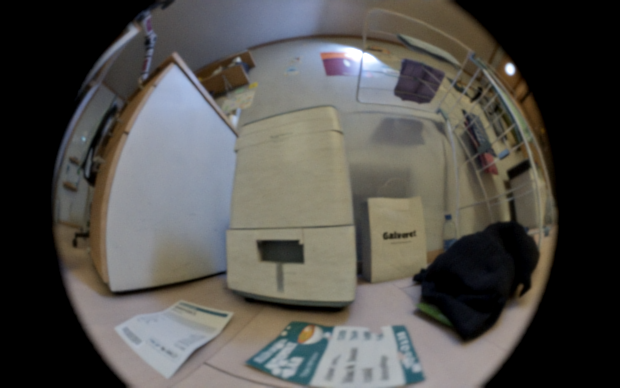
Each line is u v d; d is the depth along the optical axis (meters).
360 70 0.518
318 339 0.188
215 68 0.927
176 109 0.330
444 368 0.050
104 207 0.133
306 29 0.974
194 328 0.168
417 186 0.660
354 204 0.685
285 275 0.295
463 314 0.105
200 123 0.465
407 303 0.263
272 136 0.368
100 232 0.116
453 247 0.232
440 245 0.584
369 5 0.514
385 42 0.976
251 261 0.319
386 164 0.702
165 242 0.324
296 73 0.925
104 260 0.114
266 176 0.348
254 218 0.336
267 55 1.072
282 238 0.298
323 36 1.063
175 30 0.454
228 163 0.692
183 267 0.379
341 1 0.538
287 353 0.151
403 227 0.495
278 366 0.120
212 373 0.084
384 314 0.243
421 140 0.702
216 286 0.431
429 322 0.161
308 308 0.319
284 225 0.315
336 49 0.978
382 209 0.516
